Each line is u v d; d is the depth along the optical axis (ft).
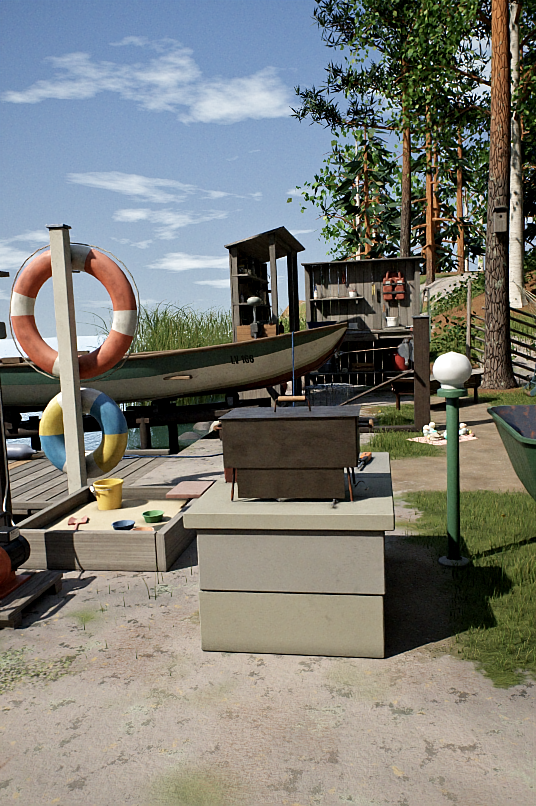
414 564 8.676
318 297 31.450
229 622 6.470
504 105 28.484
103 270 11.899
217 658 6.415
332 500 6.568
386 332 29.372
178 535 9.282
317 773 4.708
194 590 8.118
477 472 13.715
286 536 6.260
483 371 25.182
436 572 8.369
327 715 5.402
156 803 4.476
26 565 9.092
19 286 12.202
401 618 7.112
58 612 7.640
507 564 8.538
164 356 17.916
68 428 12.046
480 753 4.850
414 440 17.622
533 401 24.768
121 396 18.875
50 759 4.989
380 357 31.299
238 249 24.318
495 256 29.088
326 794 4.494
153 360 18.011
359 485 7.130
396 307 30.906
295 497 6.540
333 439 6.389
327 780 4.631
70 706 5.692
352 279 31.089
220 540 6.375
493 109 28.733
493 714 5.321
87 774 4.801
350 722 5.294
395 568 8.563
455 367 8.153
